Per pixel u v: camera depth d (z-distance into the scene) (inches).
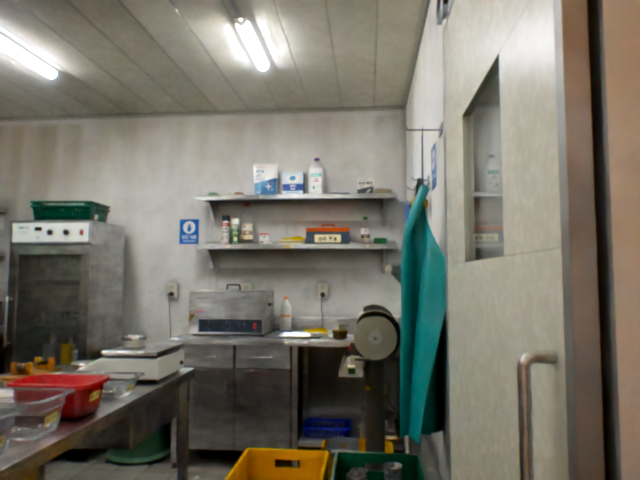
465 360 54.26
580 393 25.29
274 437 132.74
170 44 117.21
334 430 133.13
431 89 95.88
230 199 152.48
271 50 120.28
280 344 132.55
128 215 165.95
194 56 123.59
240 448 133.36
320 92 147.62
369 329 94.16
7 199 170.35
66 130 170.17
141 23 107.48
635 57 25.84
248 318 140.74
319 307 157.94
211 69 131.34
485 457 45.15
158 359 78.63
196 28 109.66
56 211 146.19
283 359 133.37
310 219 160.21
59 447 51.28
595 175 27.14
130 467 134.38
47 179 169.53
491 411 42.88
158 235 164.50
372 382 102.16
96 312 143.12
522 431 27.78
